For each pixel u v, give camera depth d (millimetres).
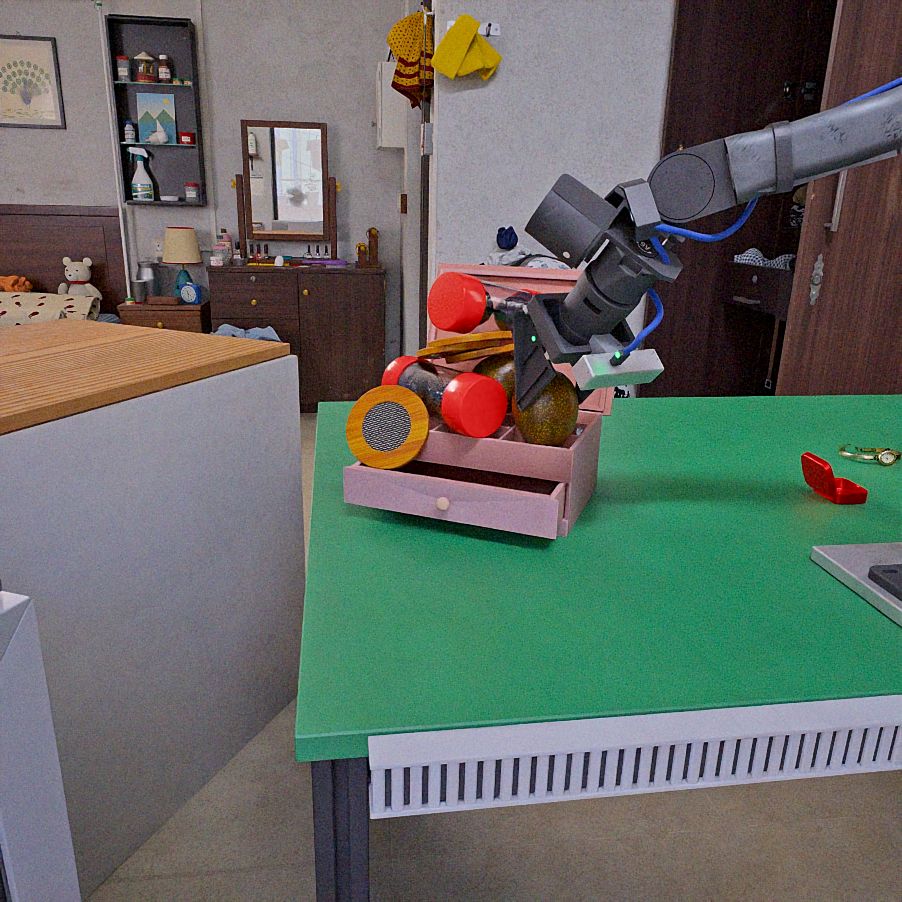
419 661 608
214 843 1304
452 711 549
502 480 937
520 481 935
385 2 3762
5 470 957
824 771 561
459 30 2177
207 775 1435
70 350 1381
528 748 518
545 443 828
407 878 1246
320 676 586
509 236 2341
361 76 3849
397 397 876
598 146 2393
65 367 1246
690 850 1315
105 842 1214
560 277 997
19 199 3819
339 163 3961
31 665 401
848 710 567
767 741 544
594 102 2351
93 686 1143
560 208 671
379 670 595
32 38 3602
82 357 1326
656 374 742
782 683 592
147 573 1212
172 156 3843
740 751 545
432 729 534
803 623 679
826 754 556
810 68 2368
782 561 799
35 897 423
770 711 563
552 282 1010
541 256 2297
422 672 594
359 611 680
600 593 723
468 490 810
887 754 565
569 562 784
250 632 1495
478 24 2142
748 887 1246
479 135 2337
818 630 669
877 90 657
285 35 3749
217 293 3679
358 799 555
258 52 3757
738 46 2299
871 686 591
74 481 1056
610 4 2272
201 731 1398
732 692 579
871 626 677
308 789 1429
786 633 662
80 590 1093
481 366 913
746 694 577
